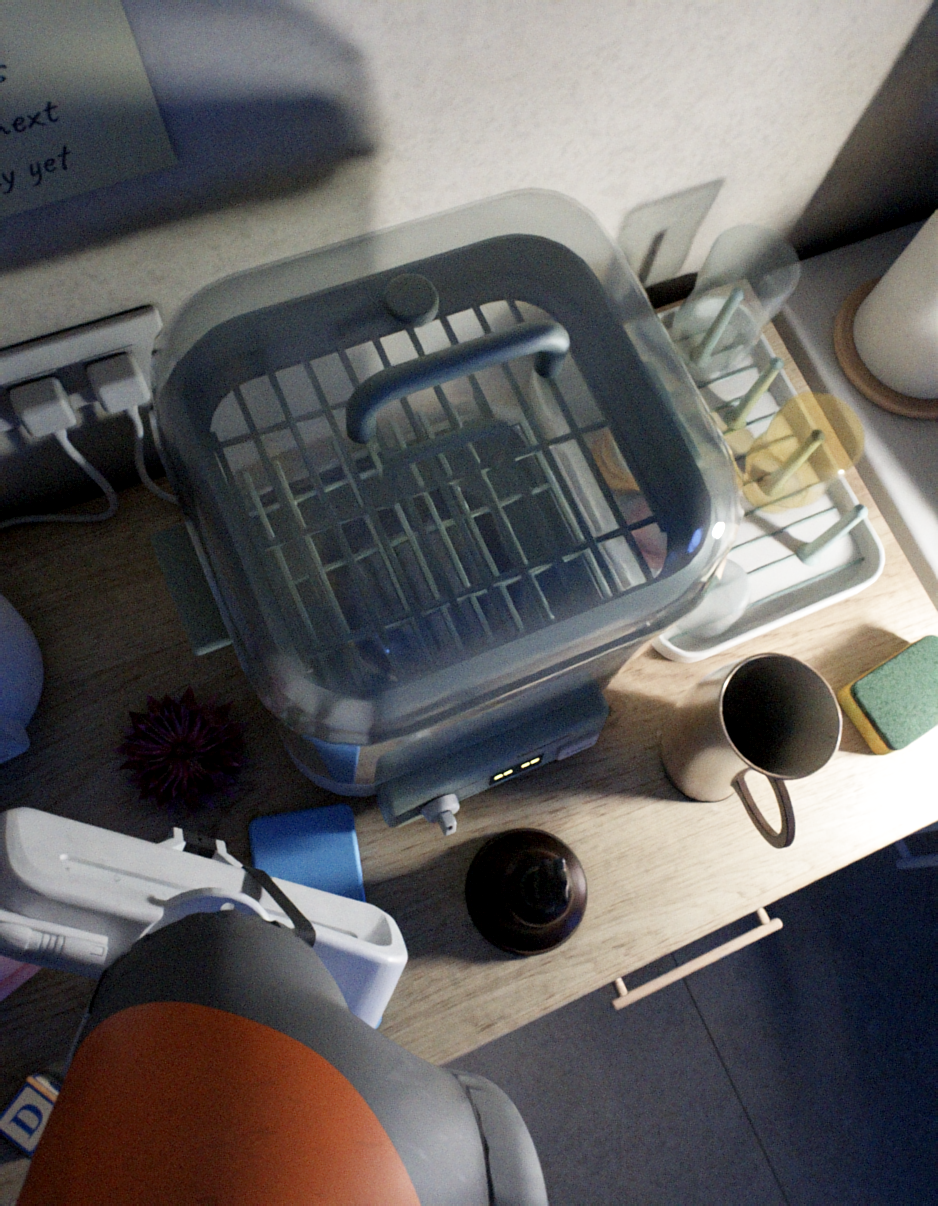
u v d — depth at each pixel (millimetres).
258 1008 326
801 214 849
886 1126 1497
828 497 817
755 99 671
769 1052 1510
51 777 698
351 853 696
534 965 696
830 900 1586
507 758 667
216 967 356
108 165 492
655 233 777
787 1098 1493
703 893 723
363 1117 289
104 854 467
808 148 756
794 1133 1480
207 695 726
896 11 648
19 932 404
